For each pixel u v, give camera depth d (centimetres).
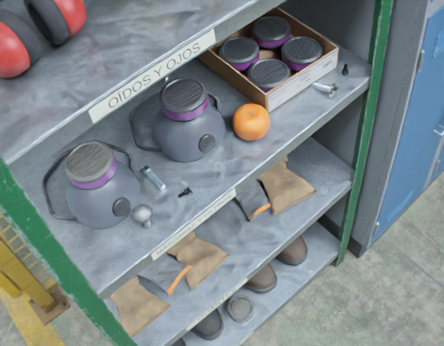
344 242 148.2
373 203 133.4
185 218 81.3
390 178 123.8
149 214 77.5
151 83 57.2
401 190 138.7
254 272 113.6
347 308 151.4
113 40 58.3
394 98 102.9
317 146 129.7
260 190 122.2
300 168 126.3
